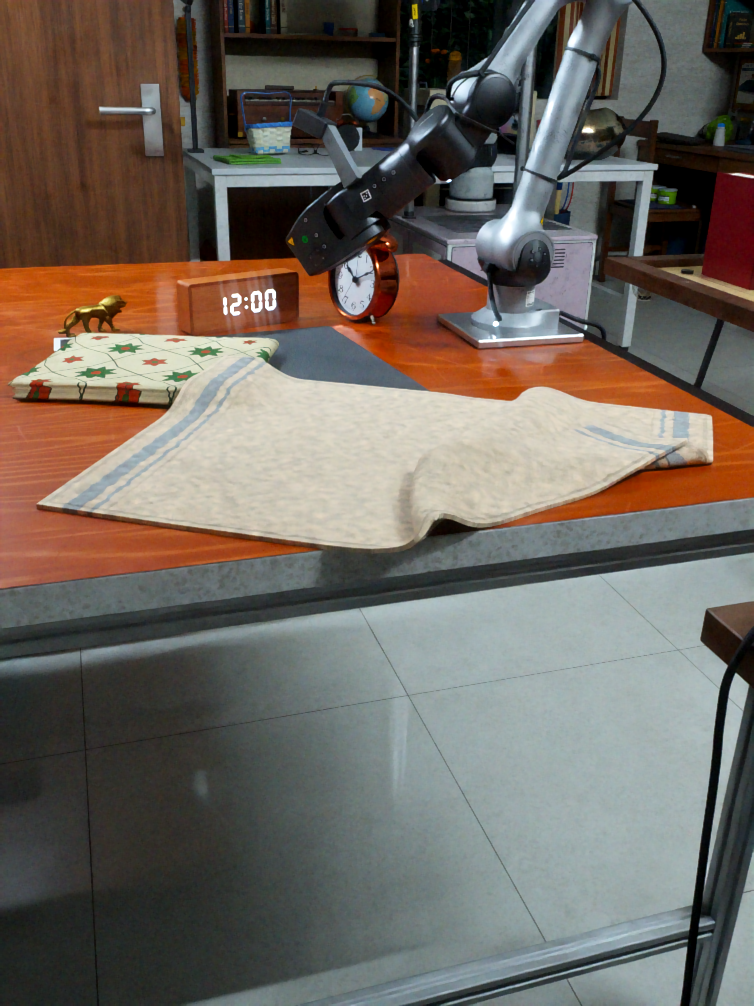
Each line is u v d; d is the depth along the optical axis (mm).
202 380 1037
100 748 1699
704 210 5063
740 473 901
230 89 4510
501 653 2000
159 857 1470
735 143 5240
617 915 1387
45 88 2136
